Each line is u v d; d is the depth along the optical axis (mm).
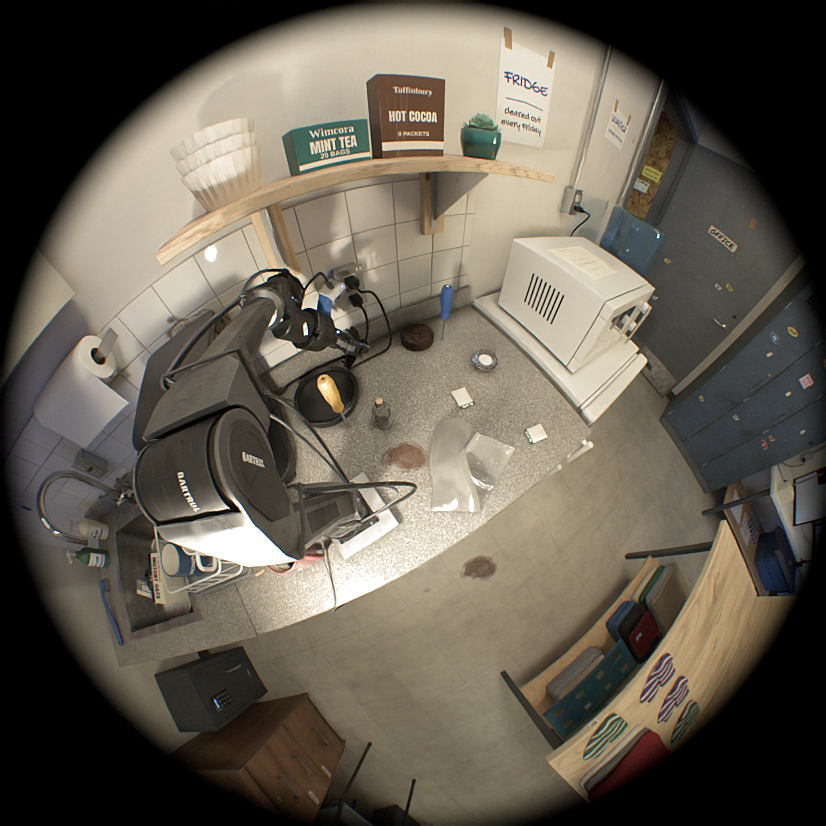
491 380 658
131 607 297
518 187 499
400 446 572
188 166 107
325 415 594
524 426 592
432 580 1176
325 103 177
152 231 184
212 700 412
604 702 486
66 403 157
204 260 296
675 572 680
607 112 254
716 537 466
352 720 702
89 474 300
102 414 238
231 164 135
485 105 253
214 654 745
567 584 1103
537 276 573
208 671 533
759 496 608
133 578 370
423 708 767
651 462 1429
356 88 169
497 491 519
